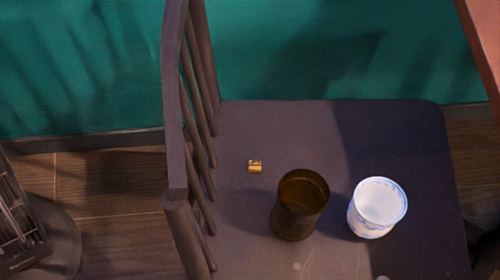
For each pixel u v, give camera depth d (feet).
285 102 3.874
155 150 5.444
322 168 3.670
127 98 4.865
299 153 3.716
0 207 4.088
